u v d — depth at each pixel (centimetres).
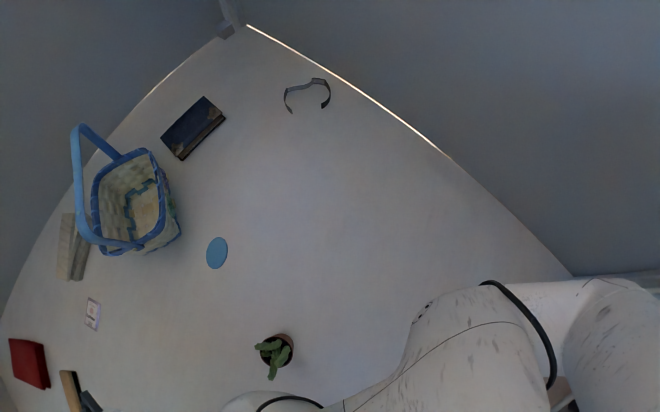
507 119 33.9
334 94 55.7
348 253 47.4
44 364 37.4
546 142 31.1
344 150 52.3
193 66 58.6
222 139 52.9
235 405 22.1
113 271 45.6
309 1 41.3
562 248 43.3
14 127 28.9
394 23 34.5
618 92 17.5
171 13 45.5
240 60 58.6
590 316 11.2
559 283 14.0
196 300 44.8
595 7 13.5
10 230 37.2
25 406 33.0
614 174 24.2
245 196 49.9
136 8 37.7
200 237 47.8
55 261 45.4
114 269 45.7
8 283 40.5
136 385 39.6
